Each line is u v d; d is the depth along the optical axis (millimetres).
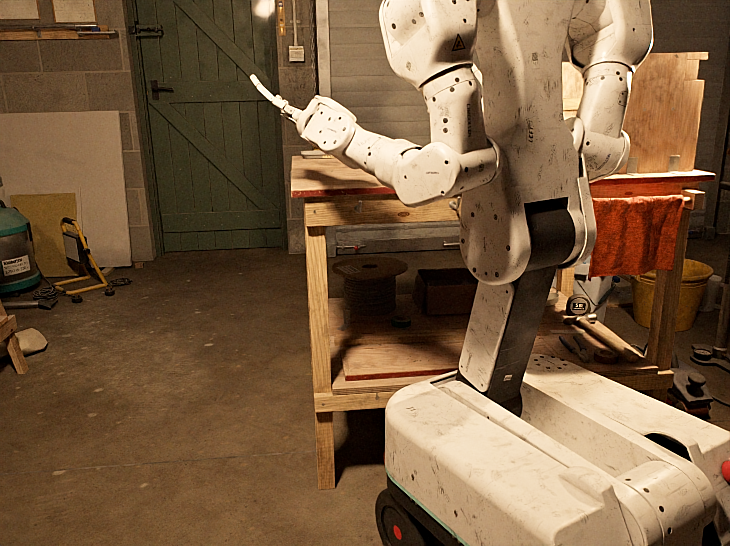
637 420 1241
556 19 1125
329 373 1576
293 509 1594
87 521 1567
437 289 2020
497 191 1116
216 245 4131
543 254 1163
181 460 1814
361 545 1464
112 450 1873
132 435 1952
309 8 3504
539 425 1366
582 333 1875
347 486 1680
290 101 3754
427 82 991
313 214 1439
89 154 3651
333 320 2025
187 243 4109
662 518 1008
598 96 1186
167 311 3032
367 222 1457
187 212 4052
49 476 1754
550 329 1911
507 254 1121
